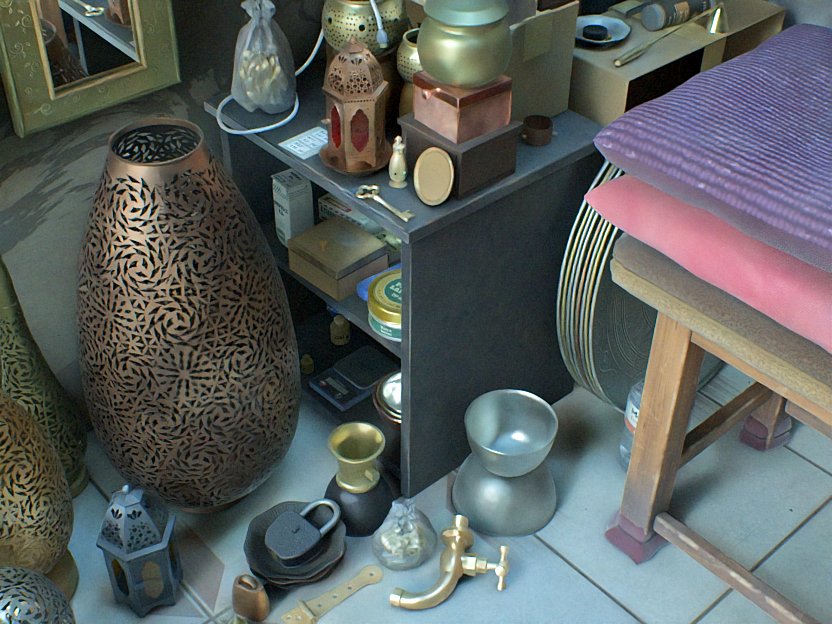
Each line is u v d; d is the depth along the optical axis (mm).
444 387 1426
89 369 1429
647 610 1365
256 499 1503
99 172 1402
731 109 1105
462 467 1490
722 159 1049
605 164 1391
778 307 1034
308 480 1532
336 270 1417
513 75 1315
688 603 1374
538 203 1367
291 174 1496
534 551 1437
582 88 1437
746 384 1698
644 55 1424
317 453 1573
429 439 1463
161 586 1365
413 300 1288
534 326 1507
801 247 1010
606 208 1163
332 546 1405
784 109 1115
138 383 1543
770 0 1626
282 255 1527
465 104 1194
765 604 1300
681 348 1213
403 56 1279
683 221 1109
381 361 1644
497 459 1385
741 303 1093
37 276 1414
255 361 1293
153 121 1243
